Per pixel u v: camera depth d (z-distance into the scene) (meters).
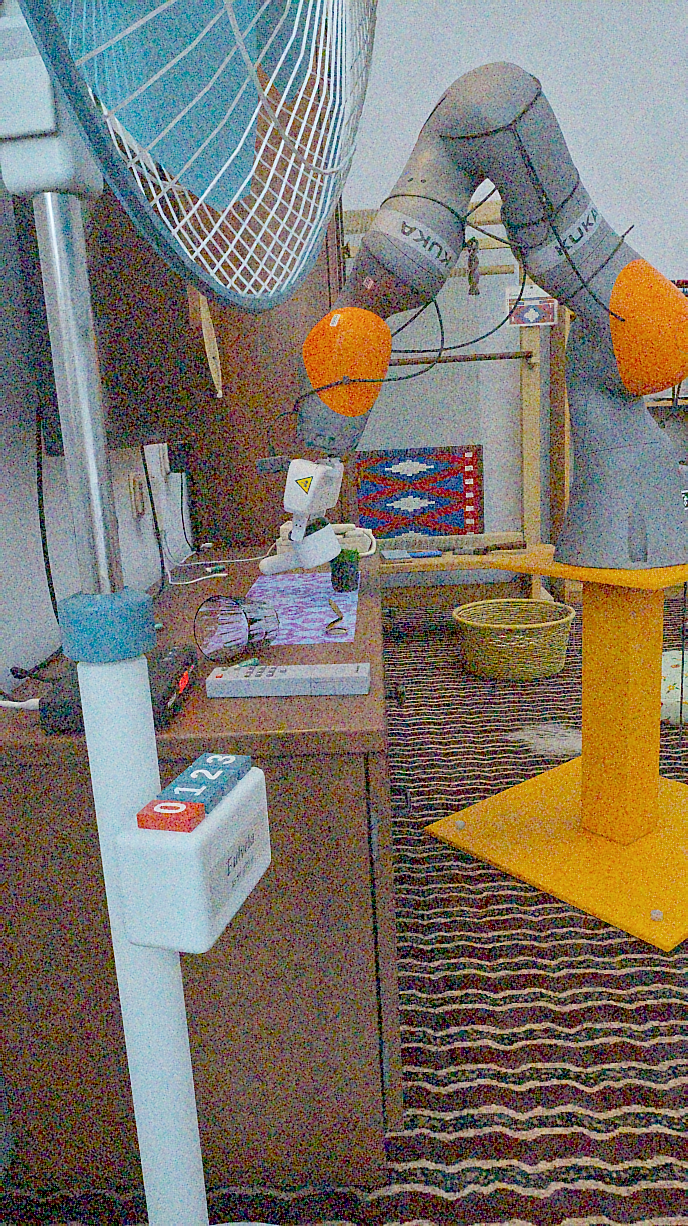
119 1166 0.915
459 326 3.405
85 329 0.475
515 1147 0.945
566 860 1.511
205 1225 0.613
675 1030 1.107
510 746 2.065
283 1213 0.882
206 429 1.958
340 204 2.528
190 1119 0.589
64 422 0.484
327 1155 0.902
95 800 0.533
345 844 0.821
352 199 3.472
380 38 3.338
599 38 3.310
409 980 1.234
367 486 3.546
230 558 1.812
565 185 1.221
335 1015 0.863
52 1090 0.897
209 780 0.530
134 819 0.503
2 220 1.054
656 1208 0.865
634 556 1.406
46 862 0.837
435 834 1.637
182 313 1.548
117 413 1.129
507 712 2.297
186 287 1.593
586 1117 0.980
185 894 0.482
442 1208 0.878
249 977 0.857
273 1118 0.894
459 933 1.338
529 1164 0.923
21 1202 0.912
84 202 1.035
